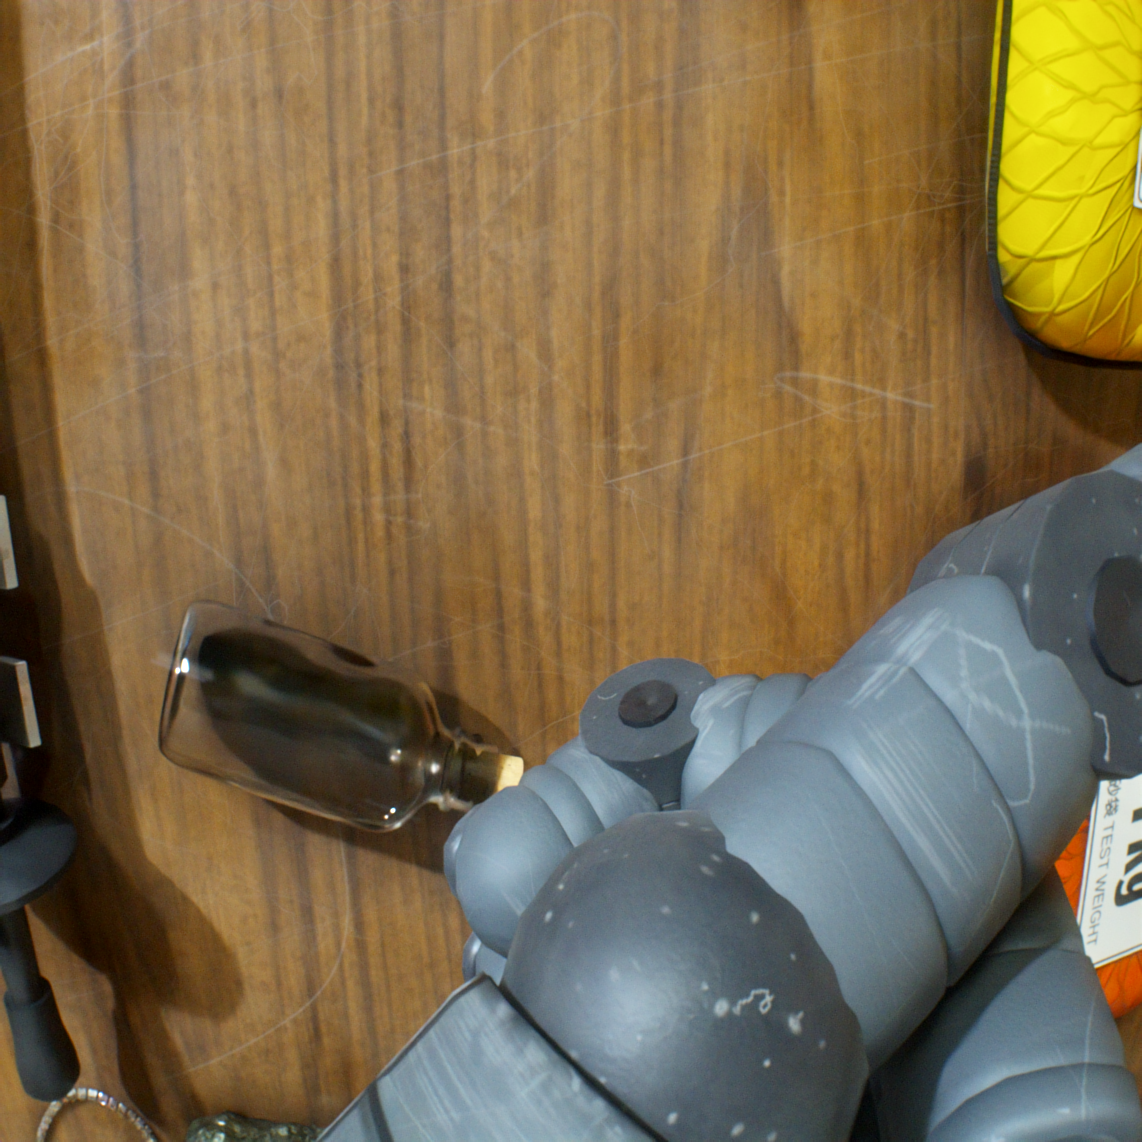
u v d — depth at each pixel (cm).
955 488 31.6
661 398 29.4
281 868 31.4
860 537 31.5
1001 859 5.6
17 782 29.3
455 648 30.4
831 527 31.3
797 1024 5.0
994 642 5.9
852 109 28.1
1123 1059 5.8
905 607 6.6
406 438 28.6
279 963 32.3
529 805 9.4
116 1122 33.1
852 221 28.9
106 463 27.4
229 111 25.5
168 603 28.7
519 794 9.6
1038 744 5.7
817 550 31.4
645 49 26.8
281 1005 32.7
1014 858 5.6
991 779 5.7
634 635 31.2
